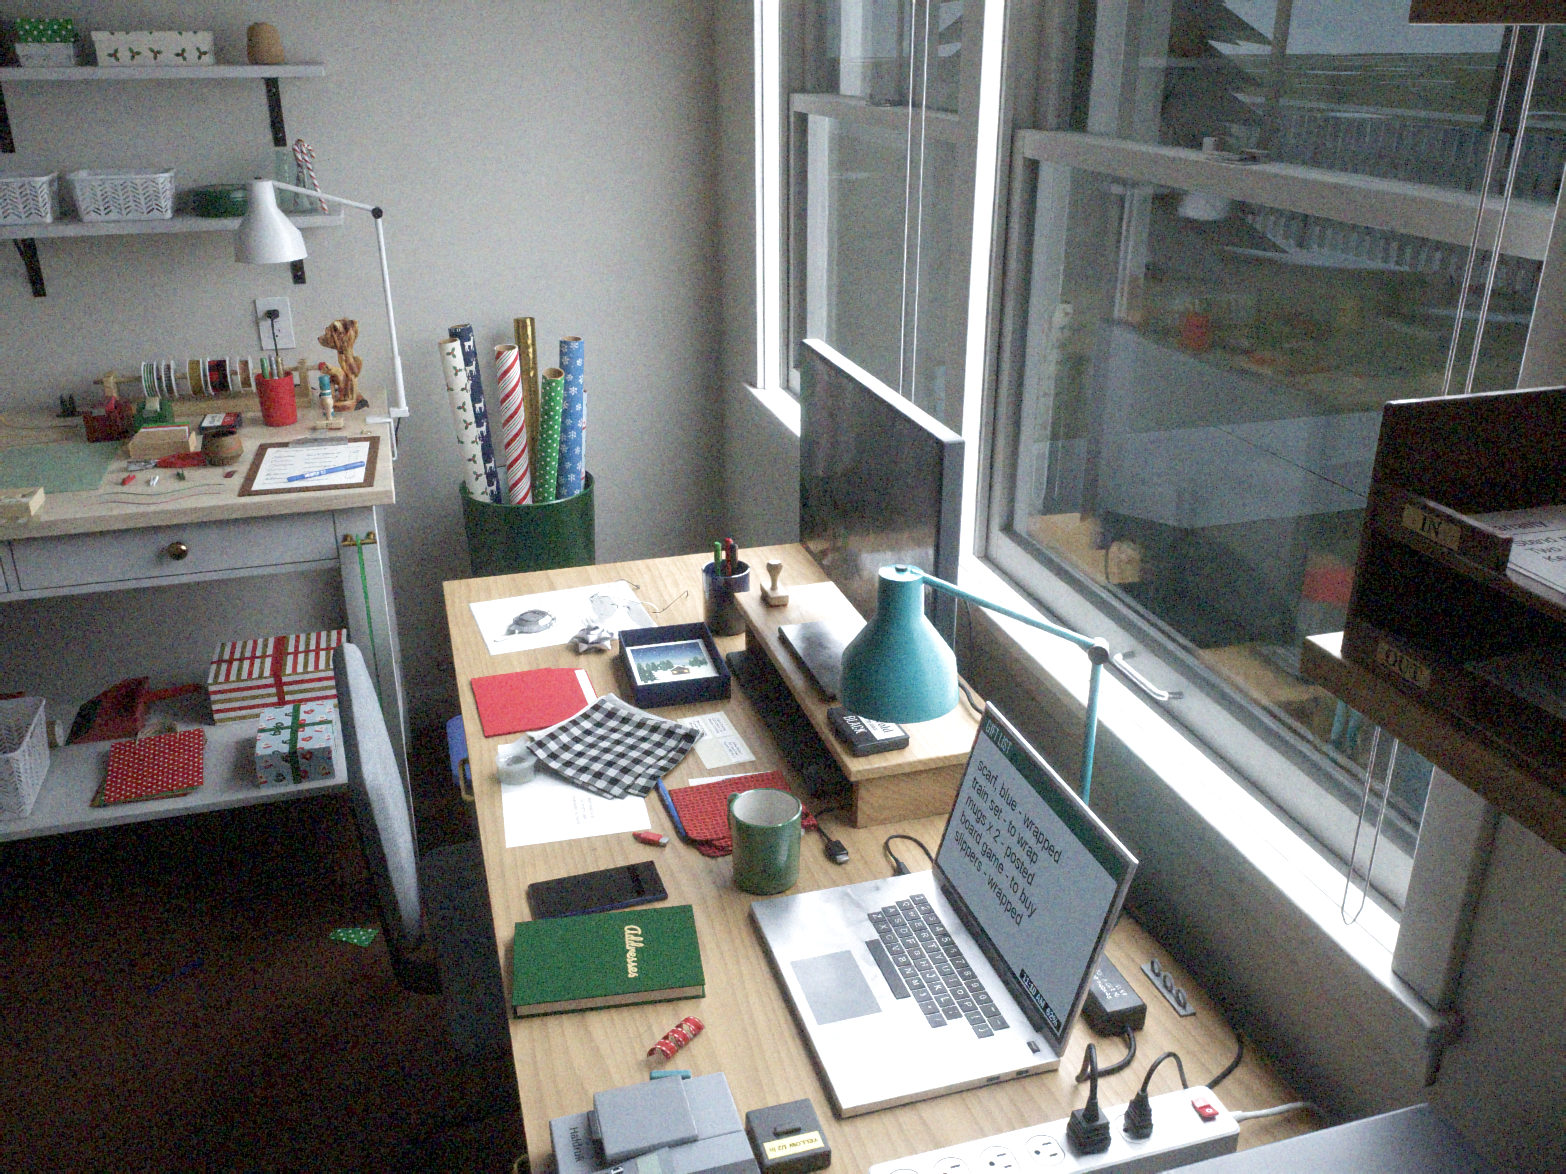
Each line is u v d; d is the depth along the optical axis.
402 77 2.827
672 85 2.991
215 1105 2.201
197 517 2.279
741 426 3.142
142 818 2.569
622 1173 1.098
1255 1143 1.182
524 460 2.837
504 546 2.913
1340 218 1.174
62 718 2.912
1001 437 1.892
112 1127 2.157
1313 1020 1.259
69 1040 2.341
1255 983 1.345
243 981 2.485
